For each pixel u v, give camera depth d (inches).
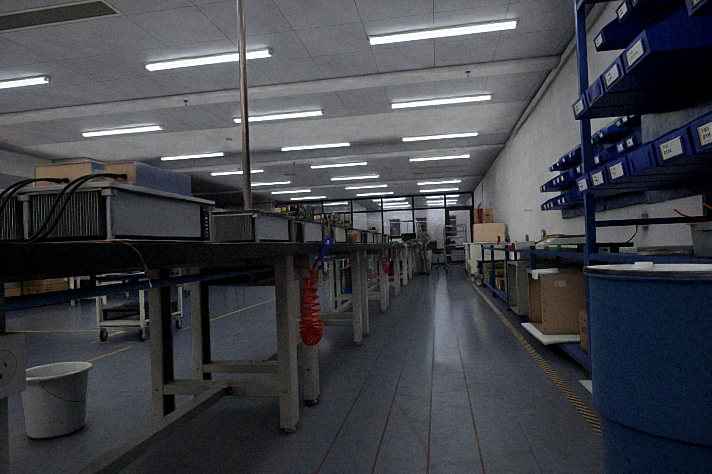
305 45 175.49
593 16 152.90
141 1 140.45
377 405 91.95
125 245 33.97
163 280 53.30
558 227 215.34
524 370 112.57
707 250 56.03
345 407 91.53
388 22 160.03
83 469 51.27
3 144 304.92
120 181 41.61
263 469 66.82
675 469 35.76
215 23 155.85
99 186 37.03
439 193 704.15
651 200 89.04
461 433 76.73
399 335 163.01
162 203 44.80
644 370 36.81
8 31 154.80
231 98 224.92
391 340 154.91
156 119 263.12
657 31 58.33
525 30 170.16
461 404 90.57
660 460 36.47
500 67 198.71
